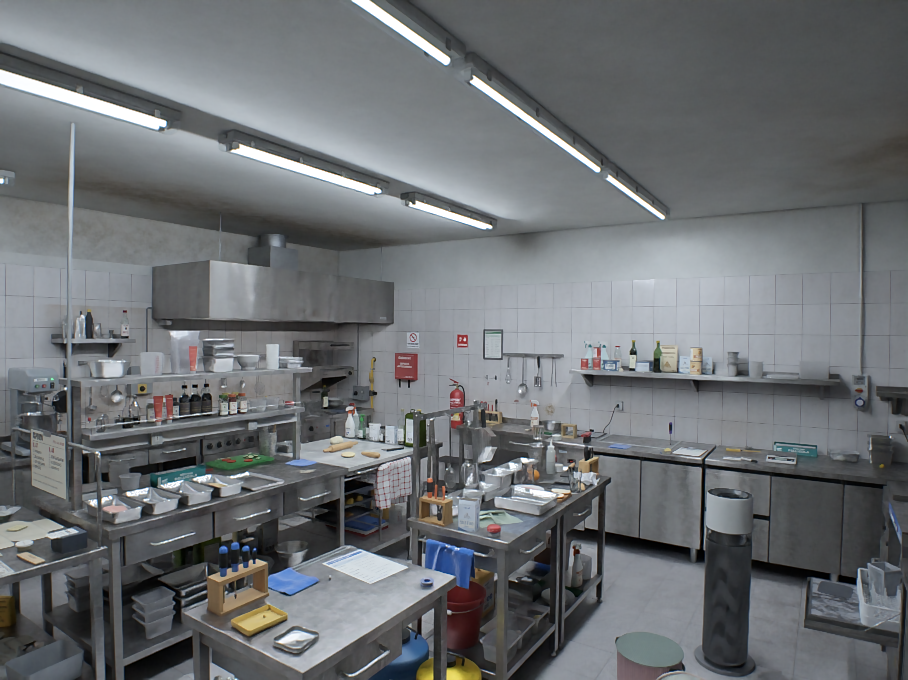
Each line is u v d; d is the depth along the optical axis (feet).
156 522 9.169
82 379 9.469
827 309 14.871
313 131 9.847
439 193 14.235
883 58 6.823
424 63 7.306
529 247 19.660
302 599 6.679
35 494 13.392
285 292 18.335
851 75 7.323
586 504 11.718
